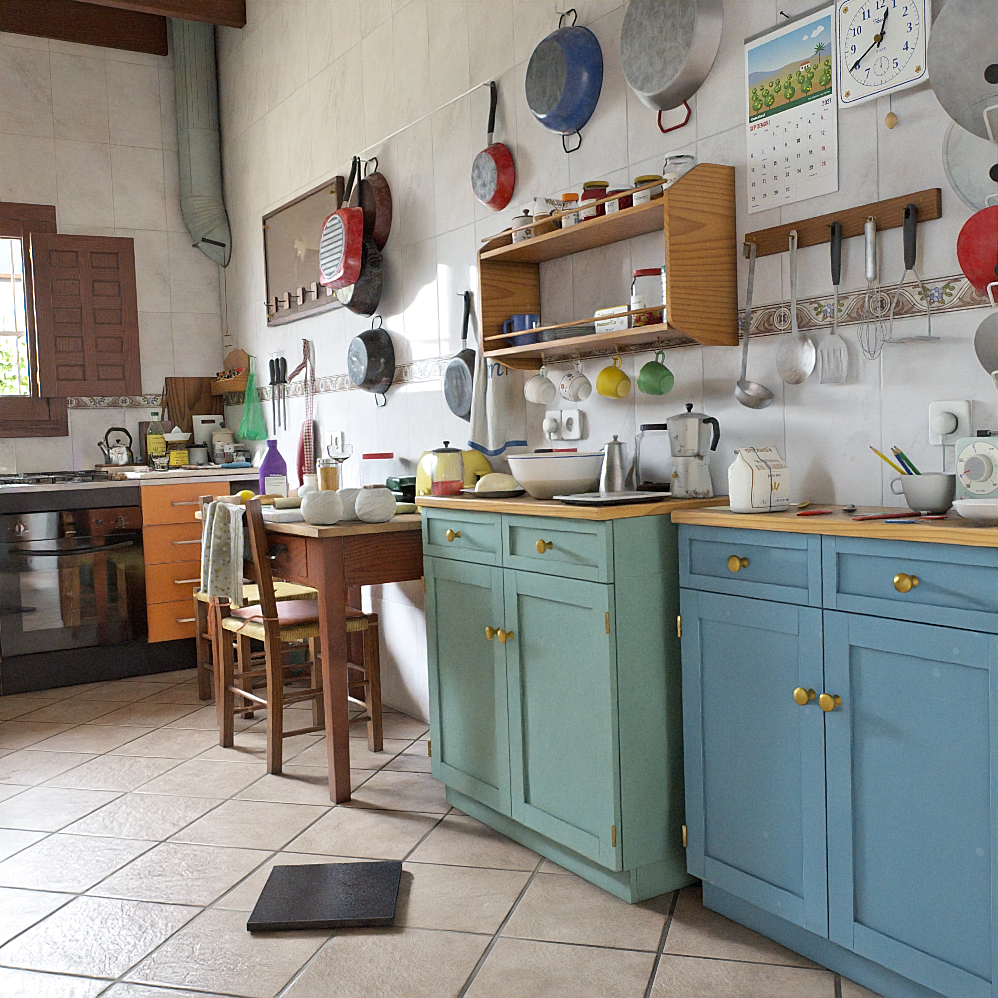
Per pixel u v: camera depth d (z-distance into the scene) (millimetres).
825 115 2205
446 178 3526
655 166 2661
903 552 1782
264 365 5056
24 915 2391
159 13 4828
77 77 5151
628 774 2312
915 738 1793
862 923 1911
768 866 2098
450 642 2878
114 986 2062
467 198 3422
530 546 2522
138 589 4762
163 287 5392
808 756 1983
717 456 2538
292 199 4645
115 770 3442
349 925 2267
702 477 2440
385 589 4100
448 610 2876
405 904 2377
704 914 2276
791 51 2270
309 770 3369
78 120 5159
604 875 2408
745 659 2117
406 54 3704
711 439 2552
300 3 4445
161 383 5401
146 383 5363
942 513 1937
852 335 2188
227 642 3648
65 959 2177
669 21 2510
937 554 1727
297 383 4723
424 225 3670
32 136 5055
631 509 2294
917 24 1968
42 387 5044
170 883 2537
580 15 2876
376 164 3924
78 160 5164
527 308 3089
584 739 2386
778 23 2302
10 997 2034
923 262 2038
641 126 2696
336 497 3098
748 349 2433
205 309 5505
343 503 3177
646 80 2591
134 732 3893
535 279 3100
